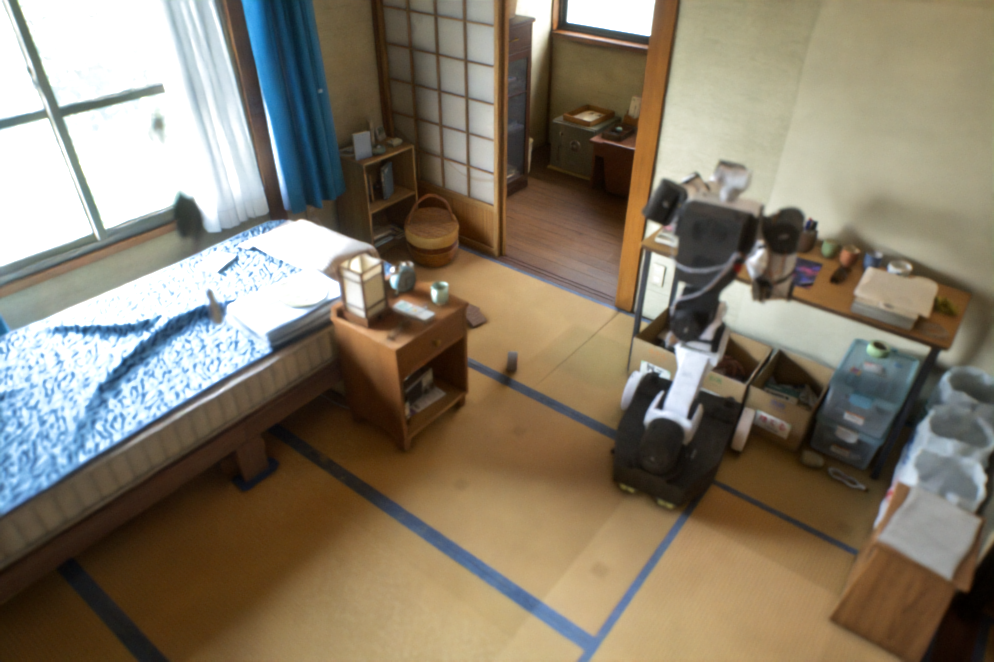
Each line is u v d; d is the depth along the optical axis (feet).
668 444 8.779
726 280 7.712
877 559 7.305
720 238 7.941
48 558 7.596
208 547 8.764
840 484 9.732
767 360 10.934
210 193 11.908
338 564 8.577
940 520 7.354
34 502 7.284
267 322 9.443
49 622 7.911
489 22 12.261
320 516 9.181
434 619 7.986
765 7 9.282
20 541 7.350
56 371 8.973
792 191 10.240
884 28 8.562
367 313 9.186
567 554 8.730
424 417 10.313
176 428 8.437
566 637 7.818
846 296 9.140
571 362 11.946
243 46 11.715
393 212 15.899
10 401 8.489
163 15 10.199
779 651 7.709
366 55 13.942
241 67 11.829
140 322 9.707
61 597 8.171
